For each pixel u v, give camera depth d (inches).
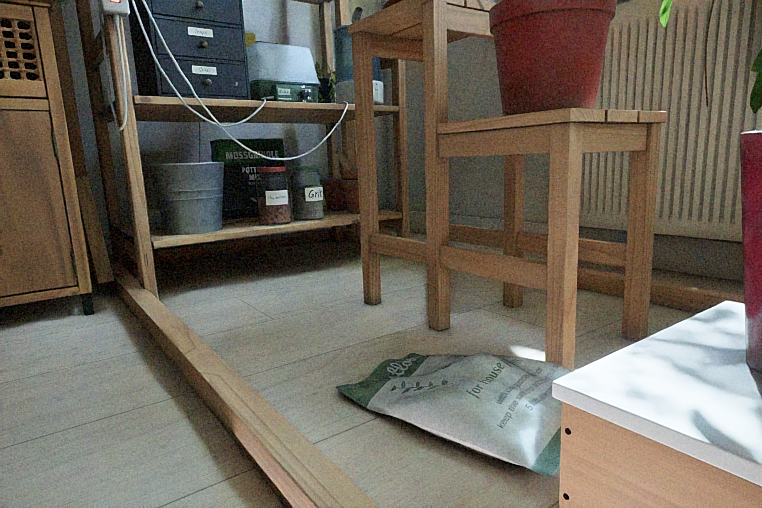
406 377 27.91
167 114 56.66
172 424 26.21
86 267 45.75
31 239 43.11
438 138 35.84
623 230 58.44
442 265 37.35
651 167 32.62
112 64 44.70
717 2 43.64
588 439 16.77
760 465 12.54
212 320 43.45
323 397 28.48
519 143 30.07
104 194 62.10
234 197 65.20
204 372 28.35
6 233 42.06
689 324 22.41
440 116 35.68
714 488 13.72
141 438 24.99
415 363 30.81
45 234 43.64
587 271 48.55
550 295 29.49
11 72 41.37
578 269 49.51
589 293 47.20
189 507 19.82
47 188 43.30
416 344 35.98
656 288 42.73
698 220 47.21
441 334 37.81
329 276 58.26
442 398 23.69
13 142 41.55
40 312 48.13
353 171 64.28
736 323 22.33
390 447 23.31
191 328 41.54
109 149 60.85
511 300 43.56
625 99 51.32
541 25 29.70
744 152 16.66
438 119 35.61
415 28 41.46
